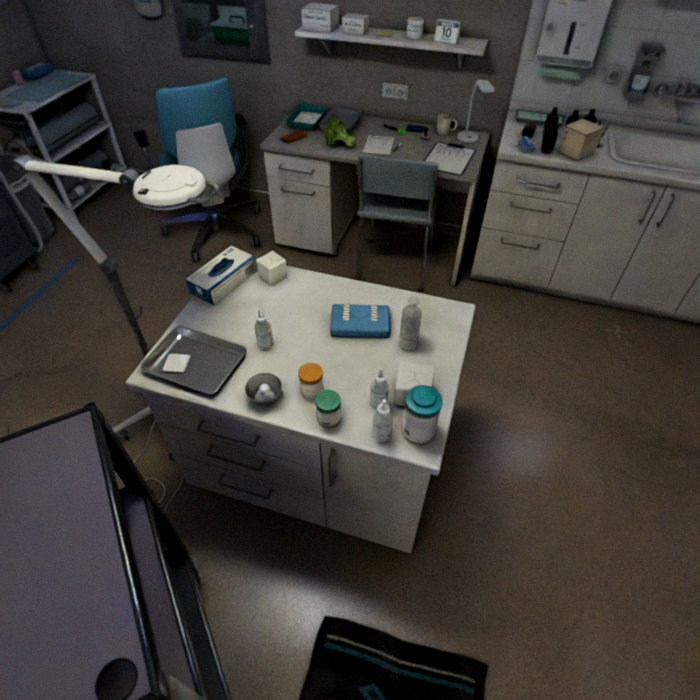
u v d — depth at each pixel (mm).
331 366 1610
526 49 2563
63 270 3202
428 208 2682
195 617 1655
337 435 1434
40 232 3356
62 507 1016
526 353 2728
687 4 2240
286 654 1752
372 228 3334
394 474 1502
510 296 3045
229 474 1881
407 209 2824
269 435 1567
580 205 2535
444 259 3290
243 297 1833
